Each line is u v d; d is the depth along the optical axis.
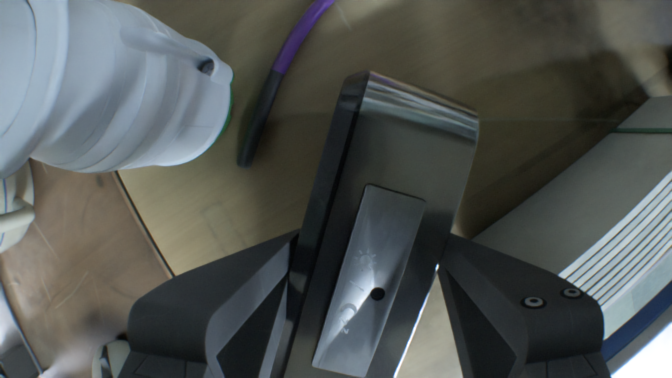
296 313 0.124
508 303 0.077
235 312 0.086
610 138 0.181
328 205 0.119
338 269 0.122
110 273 0.204
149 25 0.094
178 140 0.128
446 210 0.120
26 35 0.052
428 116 0.117
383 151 0.117
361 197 0.121
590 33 0.180
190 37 0.184
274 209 0.197
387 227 0.119
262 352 0.107
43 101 0.056
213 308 0.077
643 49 0.180
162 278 0.203
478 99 0.188
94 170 0.099
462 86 0.187
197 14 0.183
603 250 0.118
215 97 0.146
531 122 0.189
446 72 0.186
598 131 0.189
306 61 0.186
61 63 0.056
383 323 0.124
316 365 0.126
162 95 0.101
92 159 0.091
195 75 0.123
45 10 0.053
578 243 0.126
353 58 0.186
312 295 0.123
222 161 0.194
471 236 0.198
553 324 0.067
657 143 0.137
